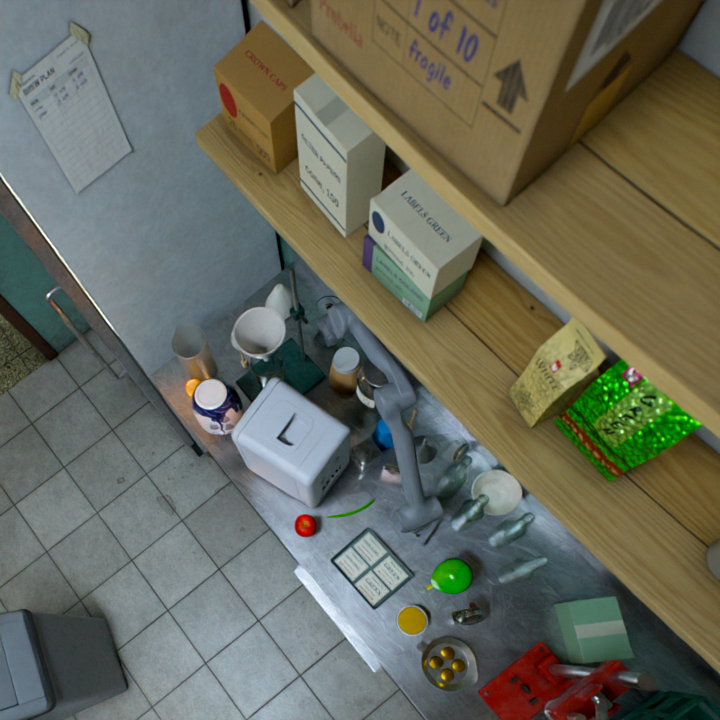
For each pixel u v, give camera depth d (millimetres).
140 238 1332
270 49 984
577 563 1384
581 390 902
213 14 1078
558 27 442
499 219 583
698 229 555
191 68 1118
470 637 1376
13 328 2767
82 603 2433
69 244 1226
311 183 1001
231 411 1436
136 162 1183
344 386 1511
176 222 1364
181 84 1127
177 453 2529
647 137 580
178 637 2352
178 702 2295
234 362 1610
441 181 605
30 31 925
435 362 942
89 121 1065
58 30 945
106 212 1224
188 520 2455
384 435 1416
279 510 1502
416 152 611
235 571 2382
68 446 2601
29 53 942
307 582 1502
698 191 562
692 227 556
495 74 501
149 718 2296
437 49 531
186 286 1556
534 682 1326
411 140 614
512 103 505
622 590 1340
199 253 1492
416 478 1246
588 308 552
